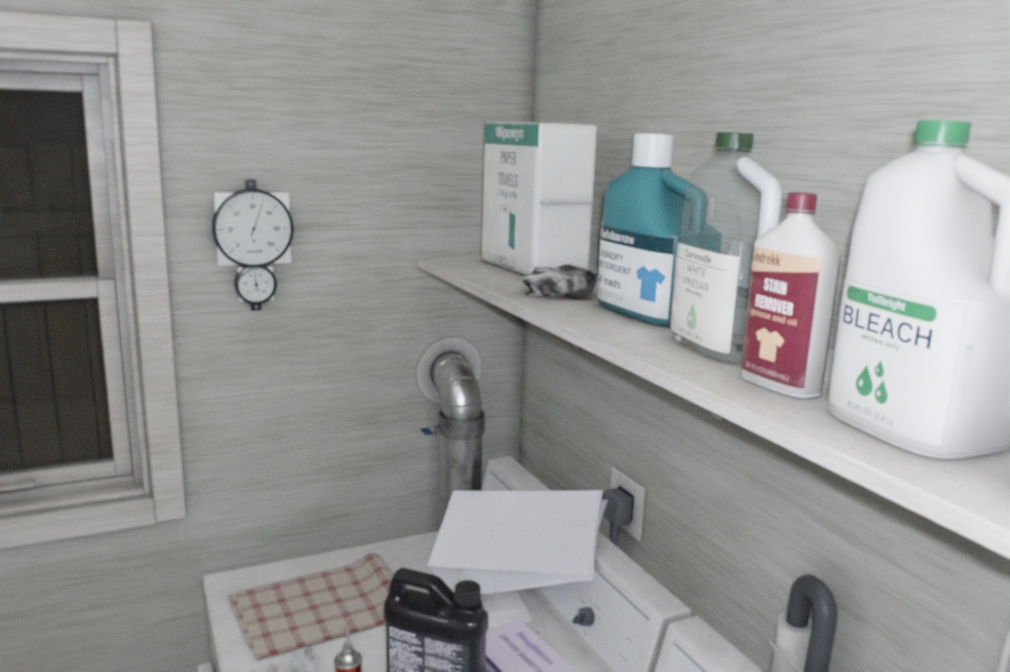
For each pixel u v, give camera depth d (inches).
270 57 62.69
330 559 66.99
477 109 71.26
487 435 79.88
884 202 27.65
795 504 47.30
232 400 67.87
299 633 56.55
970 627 37.40
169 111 60.46
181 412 66.23
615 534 63.88
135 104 58.85
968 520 22.82
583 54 64.78
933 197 26.64
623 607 53.15
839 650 44.96
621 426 64.02
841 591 44.54
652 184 44.81
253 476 70.28
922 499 24.18
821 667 43.12
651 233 43.53
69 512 63.64
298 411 70.68
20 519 62.13
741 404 31.66
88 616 66.79
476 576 60.52
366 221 69.28
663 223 43.51
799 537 47.20
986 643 36.70
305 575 63.88
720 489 53.48
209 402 67.05
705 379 34.80
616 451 64.99
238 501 70.21
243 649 54.91
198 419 66.99
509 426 80.76
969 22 35.15
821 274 31.17
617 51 60.37
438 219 72.14
